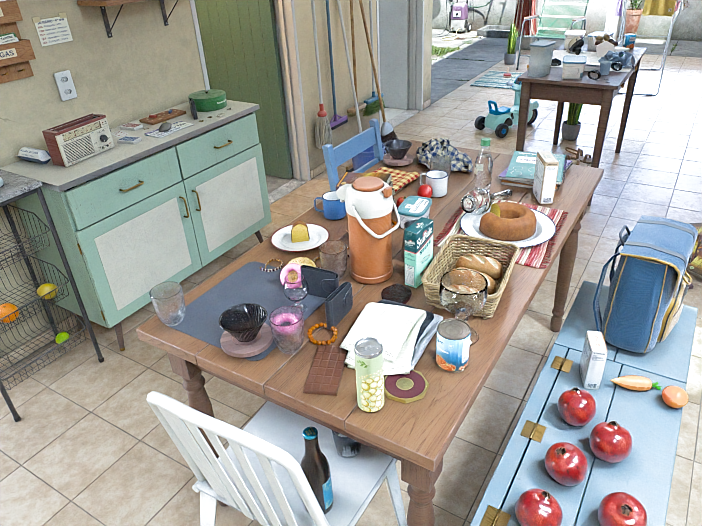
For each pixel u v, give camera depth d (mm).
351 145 2342
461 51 7952
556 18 8588
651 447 1434
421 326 1370
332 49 4072
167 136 2531
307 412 1213
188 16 2917
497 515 1287
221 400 2289
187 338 1412
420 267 1532
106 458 2063
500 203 1825
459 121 5247
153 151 2420
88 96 2549
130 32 2654
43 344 2641
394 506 1618
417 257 1505
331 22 3985
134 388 2374
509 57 7035
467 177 2195
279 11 3627
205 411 1632
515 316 1425
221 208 2878
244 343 1335
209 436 1077
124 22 2615
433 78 6696
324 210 1929
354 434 1156
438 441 1097
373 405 1157
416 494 1241
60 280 2335
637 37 8145
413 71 5433
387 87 5617
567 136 4651
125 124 2677
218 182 2815
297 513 1361
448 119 5314
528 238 1746
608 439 1359
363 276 1571
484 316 1409
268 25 3682
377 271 1559
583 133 4804
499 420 2127
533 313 2684
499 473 1389
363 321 1390
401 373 1242
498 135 4763
